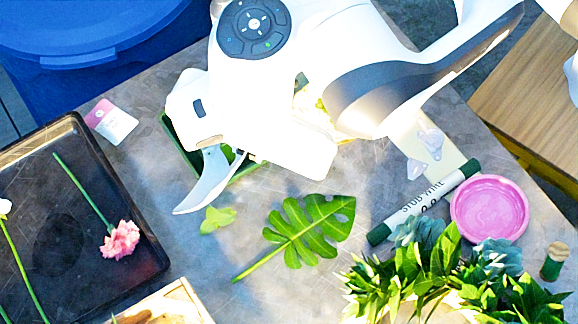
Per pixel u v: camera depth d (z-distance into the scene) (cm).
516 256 138.8
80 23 197.0
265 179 157.6
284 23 89.1
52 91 216.6
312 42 94.1
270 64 89.4
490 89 175.4
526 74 176.5
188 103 102.2
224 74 91.8
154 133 163.4
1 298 149.5
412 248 136.5
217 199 156.3
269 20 89.2
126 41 197.7
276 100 97.2
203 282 149.3
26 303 148.8
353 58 92.2
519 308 133.8
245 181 157.6
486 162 156.4
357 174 156.9
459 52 96.6
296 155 109.5
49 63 197.1
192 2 208.8
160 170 159.7
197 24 216.1
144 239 152.7
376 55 92.1
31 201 157.9
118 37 197.8
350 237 151.4
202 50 171.4
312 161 108.3
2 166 160.9
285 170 158.2
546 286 145.0
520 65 177.6
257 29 89.1
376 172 156.8
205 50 171.3
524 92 174.6
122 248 150.0
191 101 102.1
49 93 218.2
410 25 283.0
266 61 88.9
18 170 161.1
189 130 101.4
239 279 148.5
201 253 151.7
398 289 138.8
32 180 159.9
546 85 175.1
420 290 137.0
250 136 103.0
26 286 150.3
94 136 163.9
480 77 272.3
